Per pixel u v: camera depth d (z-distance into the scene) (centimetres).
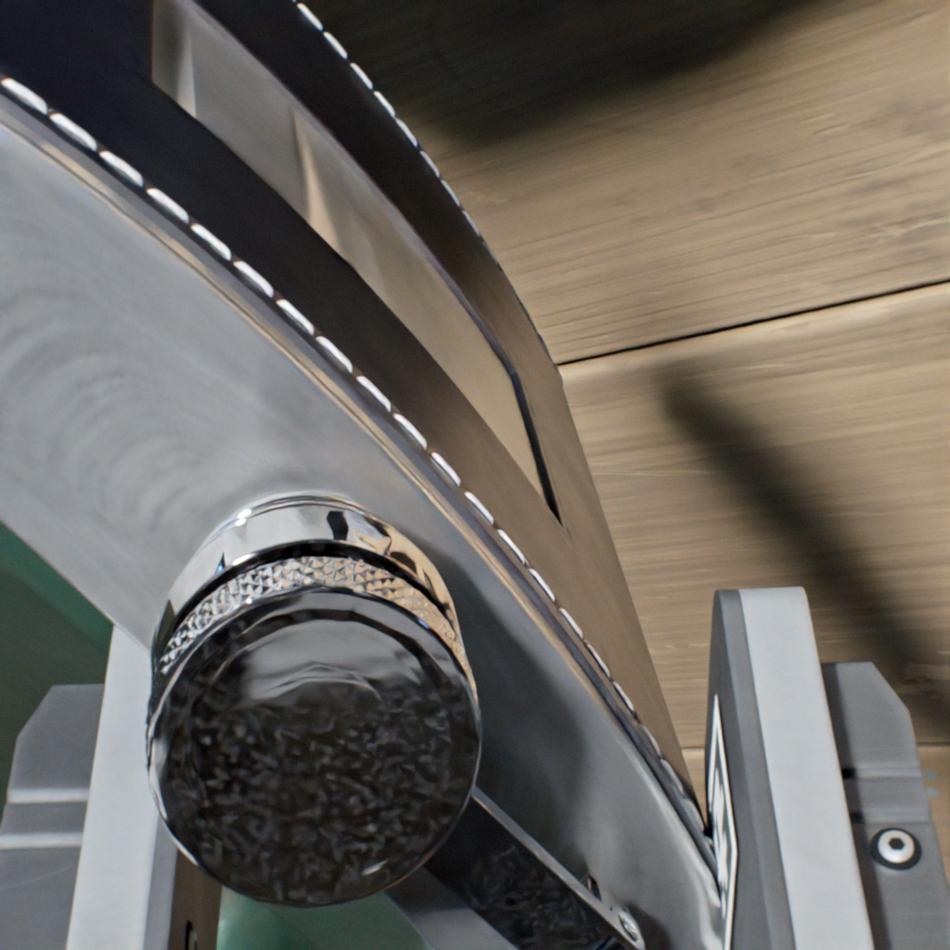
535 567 16.8
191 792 14.6
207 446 15.3
